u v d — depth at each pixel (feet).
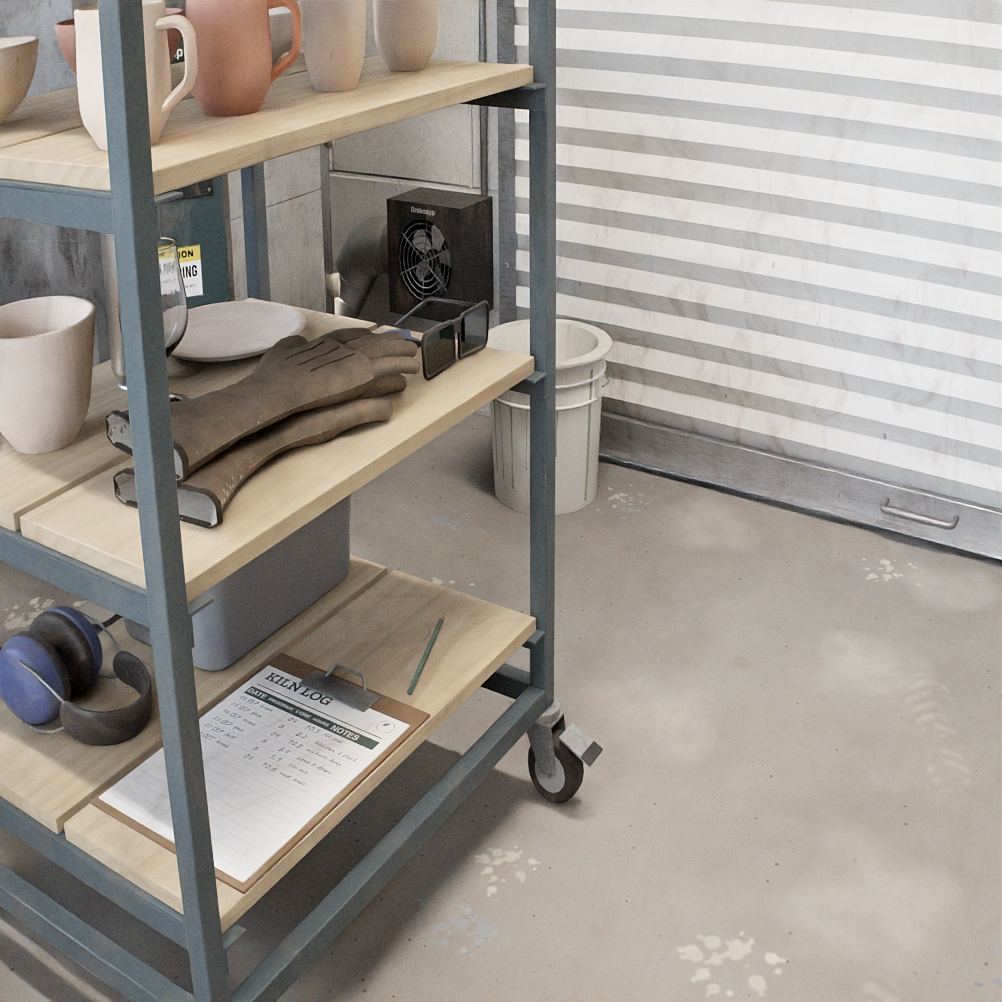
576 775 5.355
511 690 5.424
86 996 4.478
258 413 3.929
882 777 5.540
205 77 3.633
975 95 6.660
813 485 7.837
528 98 4.614
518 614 5.237
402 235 9.041
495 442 7.998
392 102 3.844
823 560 7.332
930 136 6.873
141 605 3.454
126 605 3.495
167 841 3.987
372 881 4.347
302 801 4.159
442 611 5.269
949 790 5.434
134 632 5.067
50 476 3.991
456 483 8.345
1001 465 7.156
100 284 6.513
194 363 4.901
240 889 3.797
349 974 4.604
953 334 7.123
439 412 4.392
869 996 4.423
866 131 7.087
